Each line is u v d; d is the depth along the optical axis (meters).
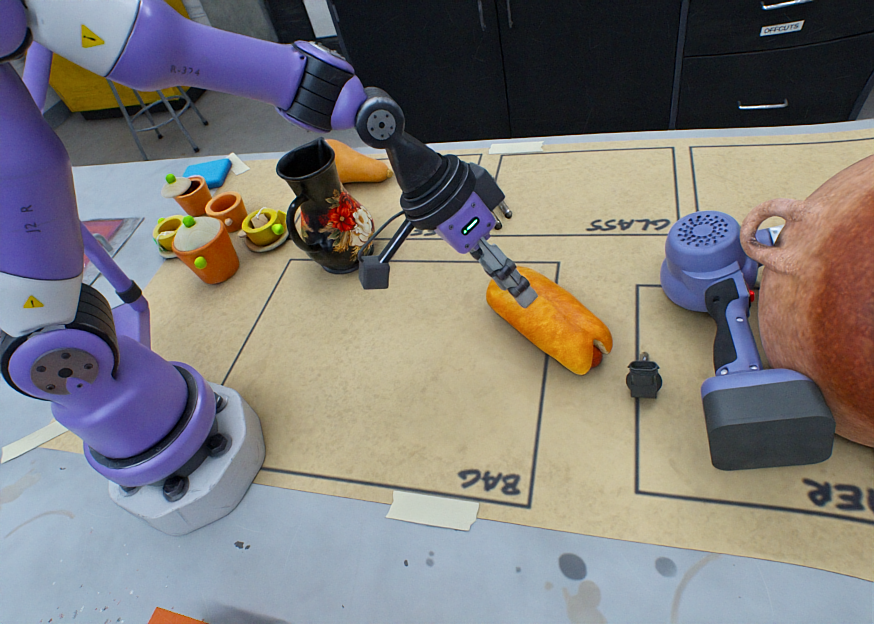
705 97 1.701
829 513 0.422
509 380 0.562
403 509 0.496
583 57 1.697
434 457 0.523
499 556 0.455
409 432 0.547
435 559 0.464
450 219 0.458
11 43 0.289
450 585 0.448
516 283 0.509
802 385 0.385
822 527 0.417
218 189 0.928
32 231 0.336
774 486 0.443
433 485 0.505
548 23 1.644
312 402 0.596
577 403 0.529
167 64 0.328
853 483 0.432
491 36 1.713
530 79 1.790
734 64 1.606
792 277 0.395
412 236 0.743
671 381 0.524
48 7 0.289
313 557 0.486
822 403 0.374
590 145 0.791
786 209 0.411
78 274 0.377
